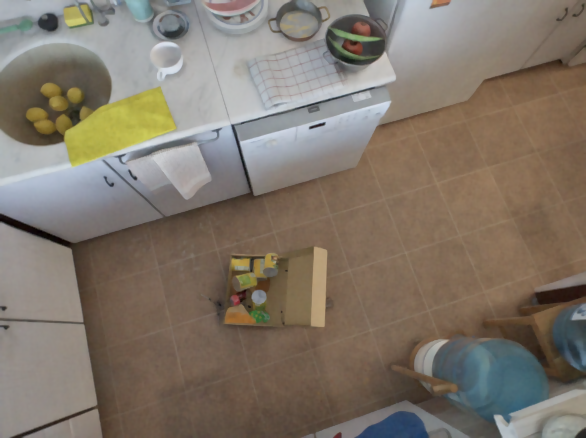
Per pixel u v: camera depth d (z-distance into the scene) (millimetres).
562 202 2271
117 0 1475
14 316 1453
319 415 1936
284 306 2069
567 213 2253
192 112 1365
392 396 1967
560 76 2504
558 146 2369
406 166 2310
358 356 2015
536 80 2492
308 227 2195
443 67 1919
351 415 1939
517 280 2141
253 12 1448
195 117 1360
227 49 1438
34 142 1477
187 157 1456
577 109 2442
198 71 1410
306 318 1826
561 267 2167
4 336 1372
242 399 1948
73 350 1769
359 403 1955
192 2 1492
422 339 1947
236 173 1851
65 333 1747
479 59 1954
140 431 1898
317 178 2276
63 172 1395
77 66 1544
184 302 2068
